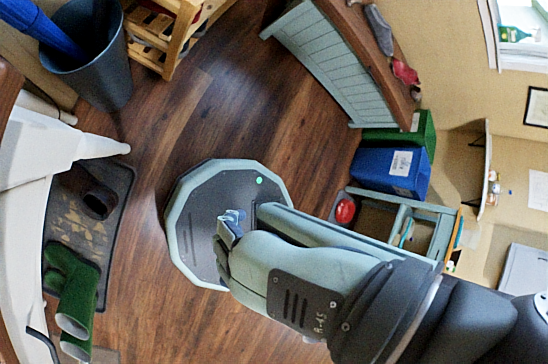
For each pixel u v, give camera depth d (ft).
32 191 0.222
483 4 0.993
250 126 3.000
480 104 2.733
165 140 2.272
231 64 2.596
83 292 1.197
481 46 1.668
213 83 2.507
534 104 1.521
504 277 1.894
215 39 2.343
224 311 3.214
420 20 2.058
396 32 2.579
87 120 1.547
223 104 2.668
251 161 2.270
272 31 2.537
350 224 5.196
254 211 2.328
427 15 1.885
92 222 1.751
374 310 0.178
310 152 3.856
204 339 3.003
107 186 1.835
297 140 3.611
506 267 1.936
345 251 0.302
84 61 0.859
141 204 2.191
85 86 0.830
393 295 0.180
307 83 3.530
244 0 2.397
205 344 3.025
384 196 3.902
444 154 4.086
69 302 0.921
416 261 0.223
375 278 0.219
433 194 4.025
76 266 1.430
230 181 2.117
